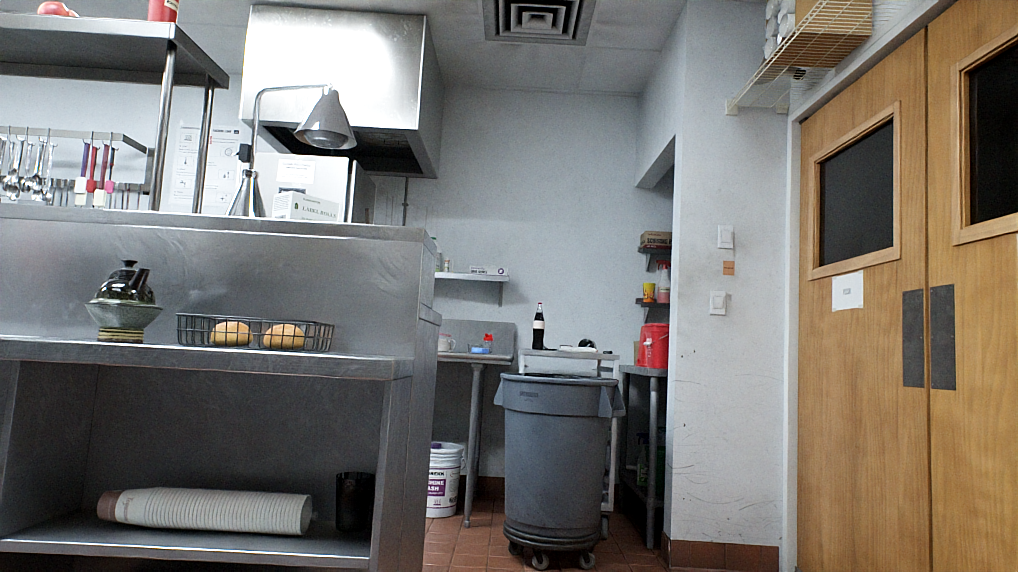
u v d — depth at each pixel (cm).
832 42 249.2
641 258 430.0
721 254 307.0
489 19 348.9
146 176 434.1
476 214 432.8
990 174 436.5
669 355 314.2
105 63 189.8
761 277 305.9
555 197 434.2
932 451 200.0
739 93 315.3
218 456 155.3
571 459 278.6
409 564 173.2
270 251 161.2
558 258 429.9
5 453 130.5
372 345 158.9
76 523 141.8
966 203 192.3
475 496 401.7
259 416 156.3
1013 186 435.7
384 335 159.1
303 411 156.4
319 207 171.5
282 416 156.3
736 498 295.4
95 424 156.0
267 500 139.7
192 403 156.6
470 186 434.8
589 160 436.9
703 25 318.9
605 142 438.2
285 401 156.7
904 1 225.1
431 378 198.1
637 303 422.3
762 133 313.2
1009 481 169.6
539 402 279.9
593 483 284.1
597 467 286.1
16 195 401.8
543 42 371.1
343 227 161.8
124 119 439.0
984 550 177.0
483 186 434.8
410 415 159.3
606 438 293.4
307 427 156.0
